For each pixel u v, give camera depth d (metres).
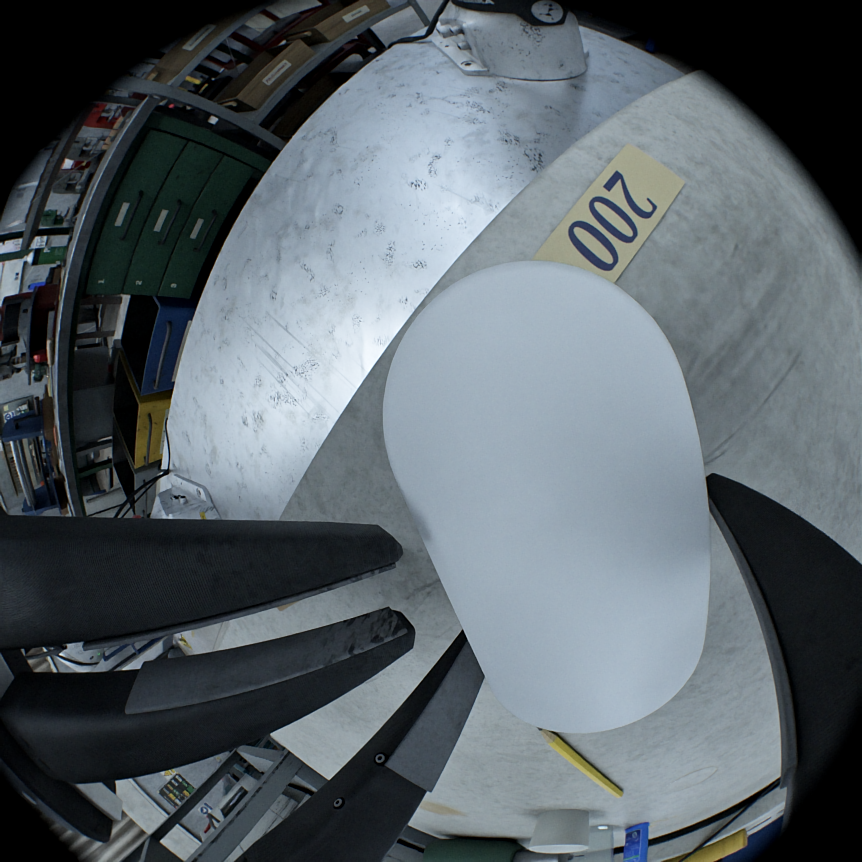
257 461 0.369
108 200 0.194
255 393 0.337
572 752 0.114
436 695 0.067
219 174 0.381
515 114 0.127
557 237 0.063
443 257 0.214
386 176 0.198
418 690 0.074
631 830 0.125
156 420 0.901
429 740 0.058
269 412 0.336
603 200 0.052
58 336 0.307
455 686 0.071
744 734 0.067
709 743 0.080
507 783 0.152
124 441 0.946
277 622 0.175
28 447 1.773
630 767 0.108
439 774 0.053
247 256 0.283
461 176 0.178
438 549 0.056
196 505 0.423
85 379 0.885
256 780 0.455
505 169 0.162
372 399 0.102
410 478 0.053
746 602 0.065
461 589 0.055
